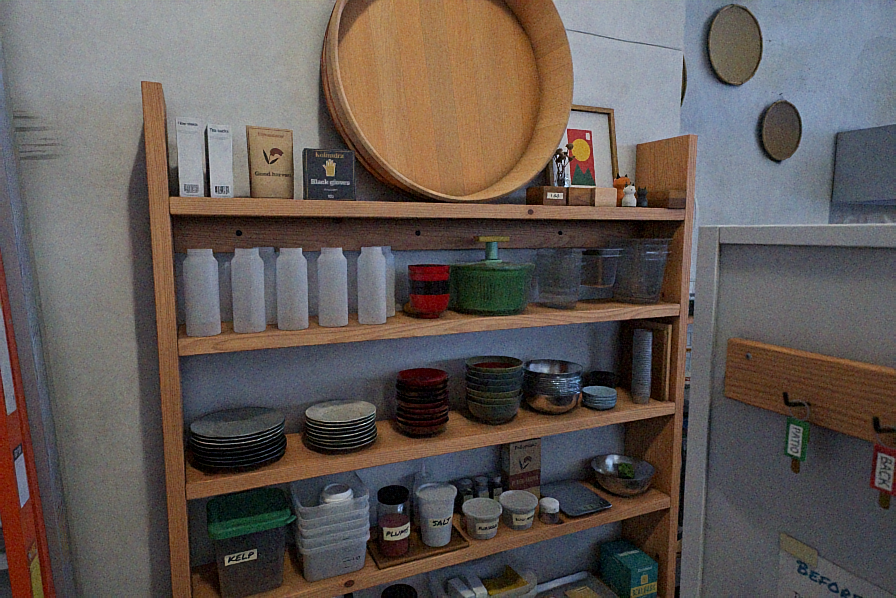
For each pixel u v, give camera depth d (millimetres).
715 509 703
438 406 1548
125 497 1441
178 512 1275
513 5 1683
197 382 1481
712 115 3268
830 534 577
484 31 1668
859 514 550
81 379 1372
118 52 1331
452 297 1761
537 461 1888
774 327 620
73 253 1338
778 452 623
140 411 1433
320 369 1613
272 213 1288
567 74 1645
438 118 1628
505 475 1864
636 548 2053
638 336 1841
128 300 1395
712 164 3310
